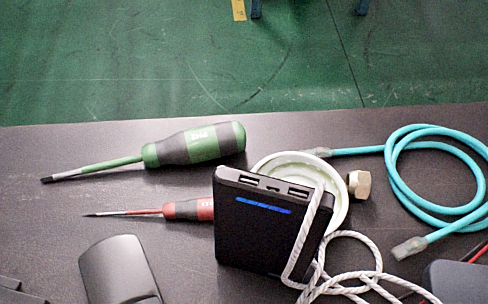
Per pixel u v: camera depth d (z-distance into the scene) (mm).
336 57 1662
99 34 1674
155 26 1718
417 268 386
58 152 440
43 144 445
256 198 270
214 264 379
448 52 1711
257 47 1674
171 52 1634
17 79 1514
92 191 416
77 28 1688
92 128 460
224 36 1703
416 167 451
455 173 449
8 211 399
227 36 1704
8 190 412
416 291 357
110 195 414
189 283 368
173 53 1631
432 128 459
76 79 1528
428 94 1569
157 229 396
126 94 1497
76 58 1590
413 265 387
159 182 425
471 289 355
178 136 422
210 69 1590
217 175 268
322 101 1523
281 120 480
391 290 373
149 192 418
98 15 1741
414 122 488
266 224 295
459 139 471
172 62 1602
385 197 428
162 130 463
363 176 408
